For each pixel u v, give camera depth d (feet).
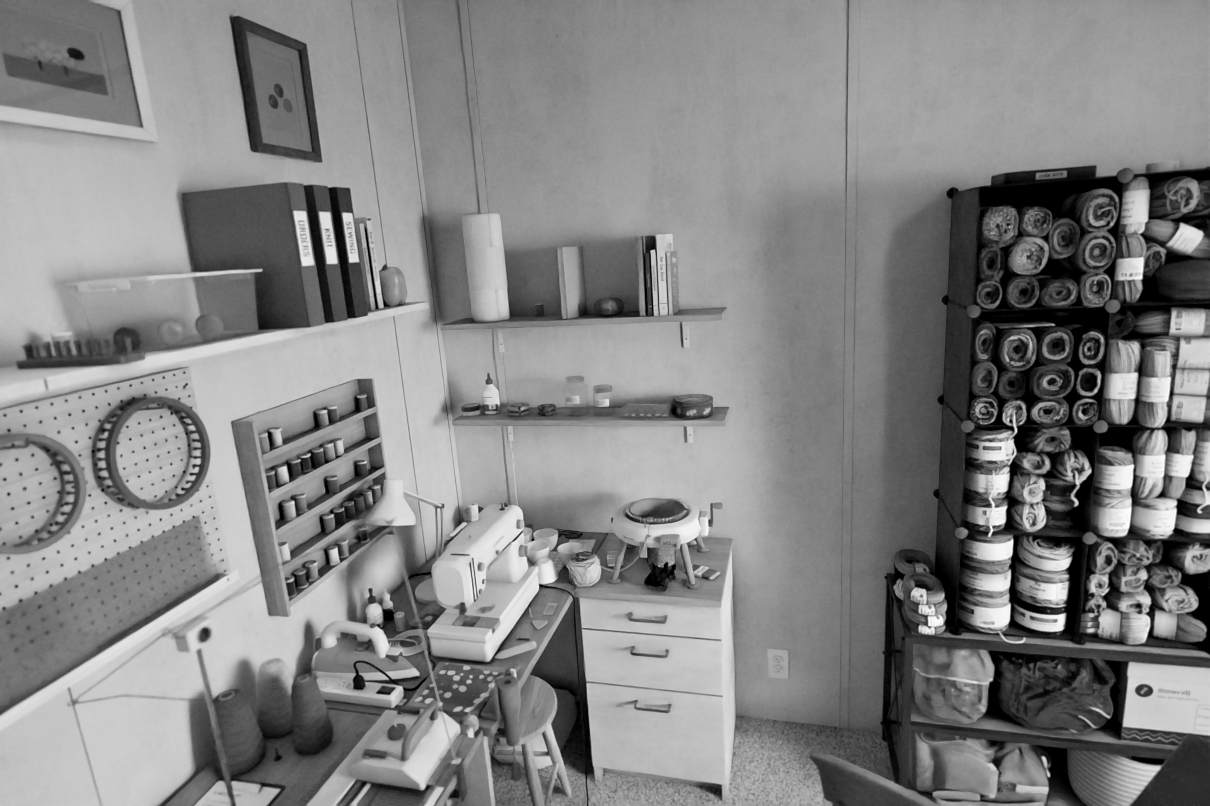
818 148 6.893
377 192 7.137
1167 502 5.751
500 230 7.609
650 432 8.061
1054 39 6.188
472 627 5.978
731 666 7.925
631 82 7.206
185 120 4.873
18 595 3.736
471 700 5.391
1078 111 6.267
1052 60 6.228
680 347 7.731
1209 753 3.735
